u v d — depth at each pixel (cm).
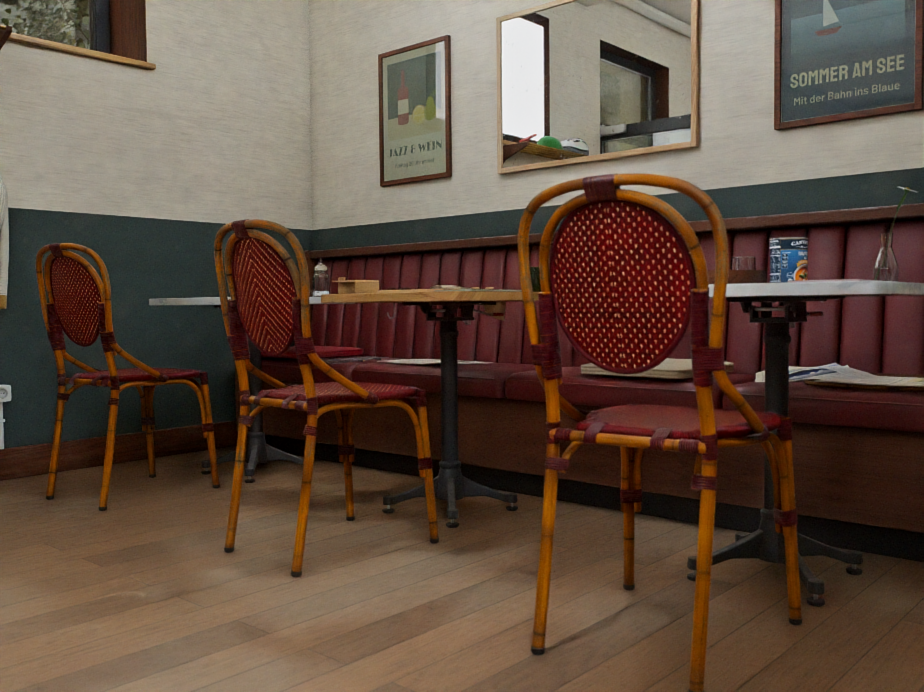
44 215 368.7
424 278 405.8
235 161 438.3
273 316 233.3
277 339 235.1
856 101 286.1
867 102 283.9
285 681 162.5
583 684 160.0
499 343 374.1
